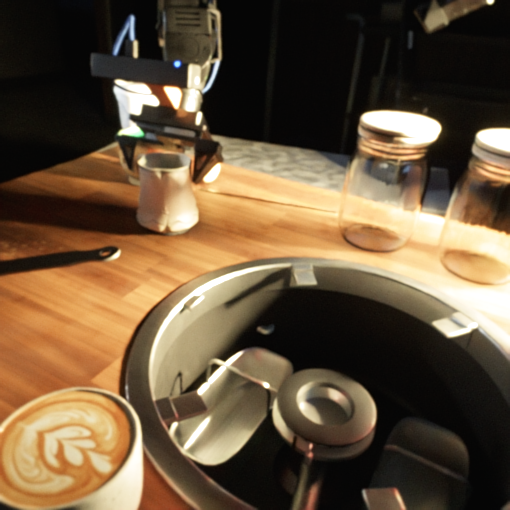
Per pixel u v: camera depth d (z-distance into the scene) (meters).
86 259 0.477
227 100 4.485
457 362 0.549
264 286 0.604
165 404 0.394
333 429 0.459
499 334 0.500
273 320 0.642
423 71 2.393
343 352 0.666
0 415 0.380
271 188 0.816
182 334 0.538
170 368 0.529
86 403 0.310
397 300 0.588
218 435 0.578
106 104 3.518
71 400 0.311
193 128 0.627
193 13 0.593
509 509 0.335
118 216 0.690
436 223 0.730
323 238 0.668
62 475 0.266
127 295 0.526
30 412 0.301
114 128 3.510
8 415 0.381
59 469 0.269
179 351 0.543
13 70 4.258
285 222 0.705
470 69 2.293
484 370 0.510
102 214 0.693
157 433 0.369
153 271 0.570
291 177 1.216
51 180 0.787
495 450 0.487
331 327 0.651
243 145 1.419
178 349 0.539
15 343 0.451
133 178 0.787
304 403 0.510
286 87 2.777
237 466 0.524
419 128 0.567
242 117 3.998
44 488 0.259
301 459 0.506
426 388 0.602
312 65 2.649
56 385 0.410
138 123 0.645
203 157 0.644
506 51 2.198
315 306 0.636
